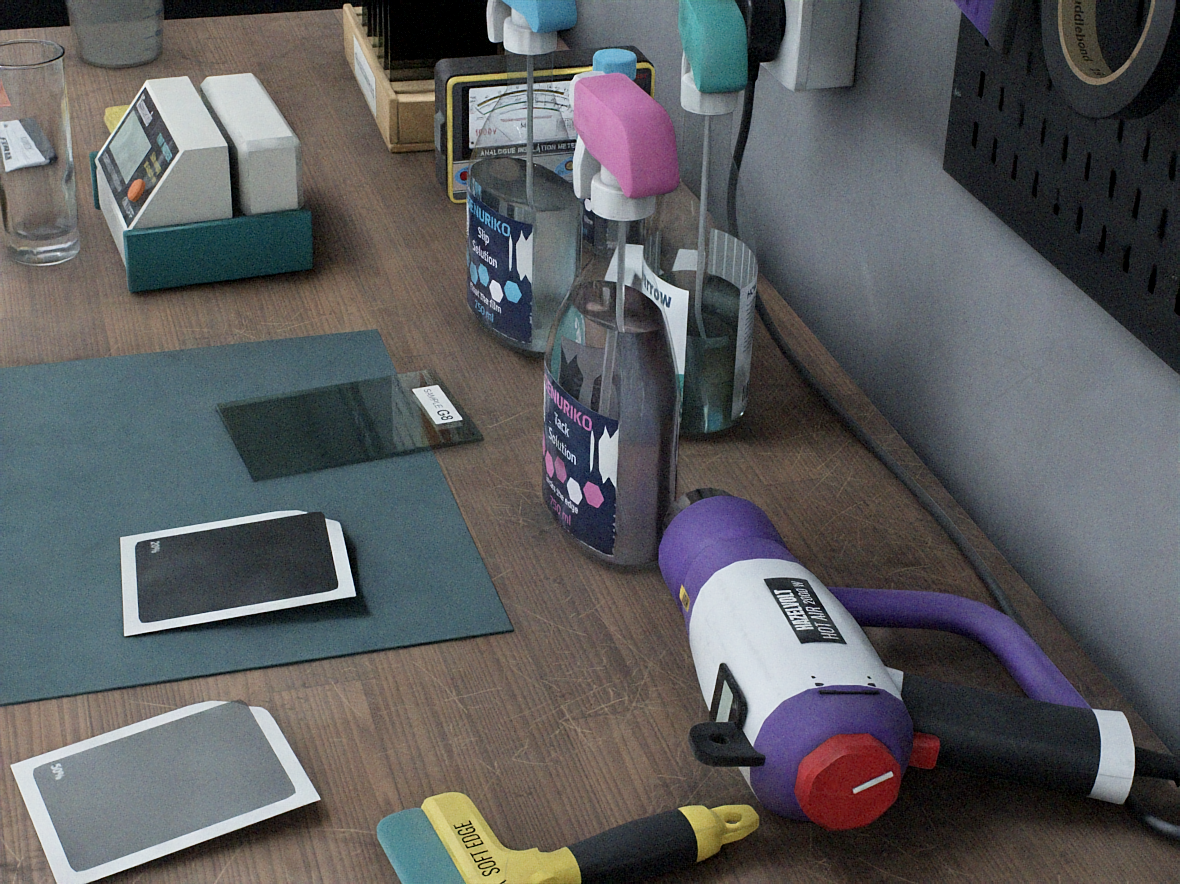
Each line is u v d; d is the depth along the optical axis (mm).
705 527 1107
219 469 1271
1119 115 958
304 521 1200
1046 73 1095
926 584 1183
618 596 1164
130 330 1437
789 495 1265
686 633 1134
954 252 1263
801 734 949
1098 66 990
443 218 1620
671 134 1074
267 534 1190
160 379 1371
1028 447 1200
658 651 1118
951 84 1240
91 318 1451
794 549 1212
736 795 1014
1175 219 991
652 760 1036
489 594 1159
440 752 1037
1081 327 1123
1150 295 1021
